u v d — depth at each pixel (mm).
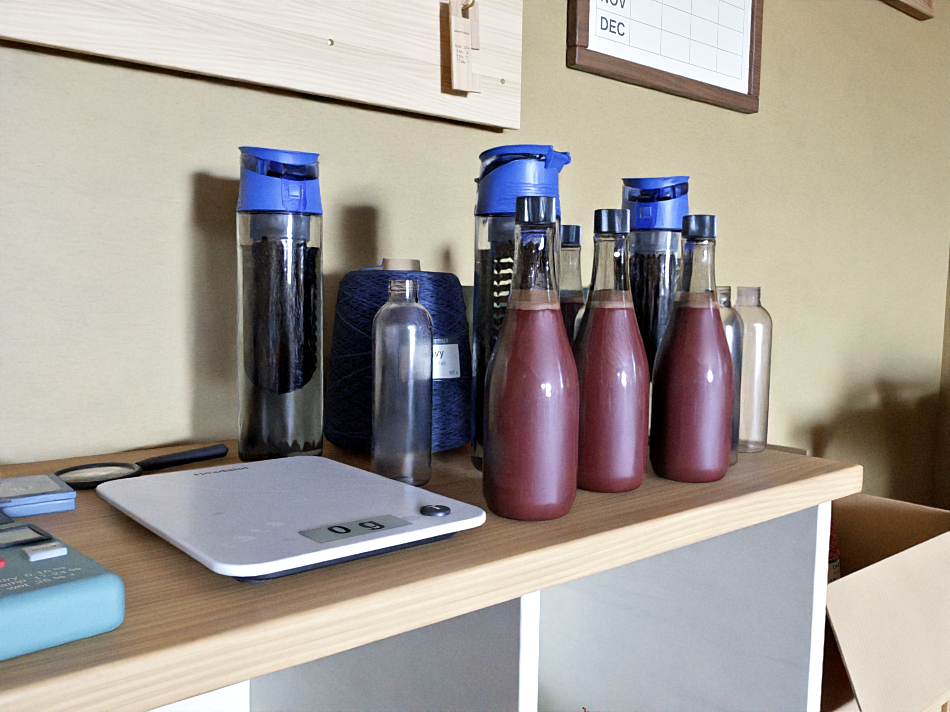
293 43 797
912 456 1857
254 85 809
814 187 1496
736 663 823
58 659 341
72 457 730
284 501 523
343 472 606
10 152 681
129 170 741
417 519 488
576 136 1098
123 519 541
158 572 445
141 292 756
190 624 378
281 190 663
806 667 767
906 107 1703
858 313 1641
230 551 425
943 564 1012
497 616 538
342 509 507
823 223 1526
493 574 468
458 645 570
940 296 1886
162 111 756
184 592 417
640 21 1144
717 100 1259
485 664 549
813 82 1466
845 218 1577
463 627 565
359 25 842
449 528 480
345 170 881
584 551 516
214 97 785
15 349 694
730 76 1287
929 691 900
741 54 1301
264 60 780
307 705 736
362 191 896
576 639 985
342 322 740
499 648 538
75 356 725
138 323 757
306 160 676
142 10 707
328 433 753
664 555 883
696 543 852
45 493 551
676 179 793
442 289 735
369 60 852
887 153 1666
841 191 1559
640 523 554
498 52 960
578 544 513
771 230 1417
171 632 369
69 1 671
